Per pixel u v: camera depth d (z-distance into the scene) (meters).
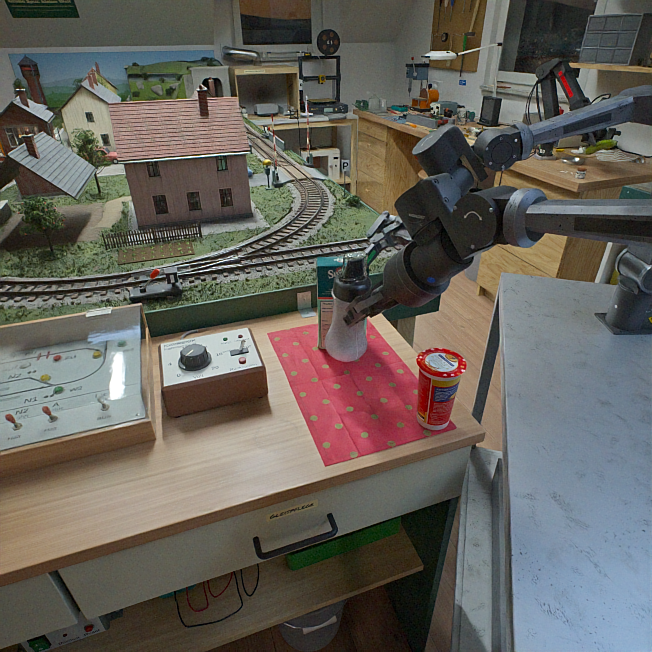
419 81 3.966
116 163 1.949
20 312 0.904
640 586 0.489
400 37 4.121
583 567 0.506
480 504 1.253
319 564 0.971
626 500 0.578
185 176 1.250
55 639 0.822
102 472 0.632
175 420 0.717
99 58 3.534
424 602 1.006
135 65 3.453
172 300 0.940
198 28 3.572
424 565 0.966
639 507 0.570
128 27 3.419
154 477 0.624
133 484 0.615
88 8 3.206
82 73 3.546
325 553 0.964
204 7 3.414
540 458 0.637
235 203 1.333
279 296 0.973
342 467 0.636
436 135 0.710
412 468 0.685
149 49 3.626
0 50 3.335
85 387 0.721
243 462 0.645
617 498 0.581
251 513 0.613
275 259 1.089
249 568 0.966
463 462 0.723
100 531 0.557
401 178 3.590
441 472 0.717
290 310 1.000
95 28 3.362
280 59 3.942
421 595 1.015
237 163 1.279
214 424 0.709
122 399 0.696
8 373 0.753
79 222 1.341
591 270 2.147
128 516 0.574
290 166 1.834
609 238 0.370
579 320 0.942
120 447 0.666
